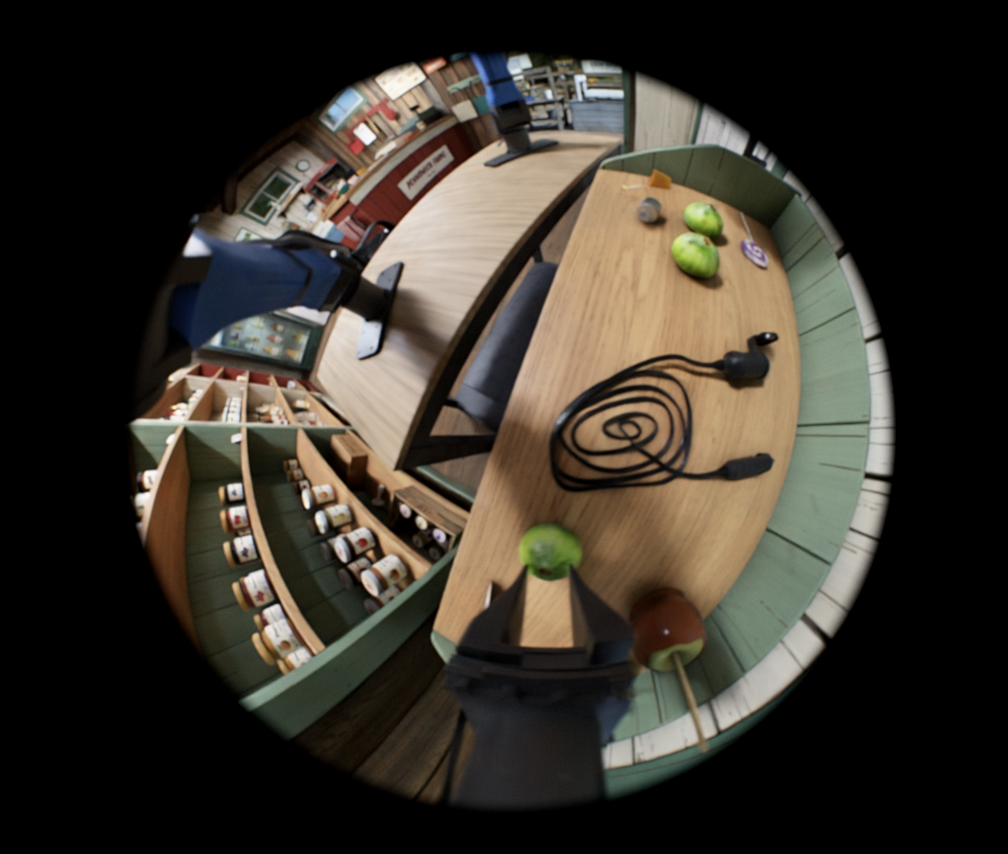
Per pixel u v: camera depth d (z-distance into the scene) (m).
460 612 0.210
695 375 0.133
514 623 0.080
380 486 0.911
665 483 0.143
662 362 0.144
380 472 0.943
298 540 0.450
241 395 0.764
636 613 0.134
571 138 0.144
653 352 0.147
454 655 0.053
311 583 0.346
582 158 0.146
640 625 0.109
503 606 0.085
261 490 0.491
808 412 0.066
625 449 0.153
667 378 0.143
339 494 0.564
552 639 0.169
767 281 0.079
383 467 0.933
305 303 0.118
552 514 0.176
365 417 0.263
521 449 0.186
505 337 0.770
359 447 0.997
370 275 0.293
